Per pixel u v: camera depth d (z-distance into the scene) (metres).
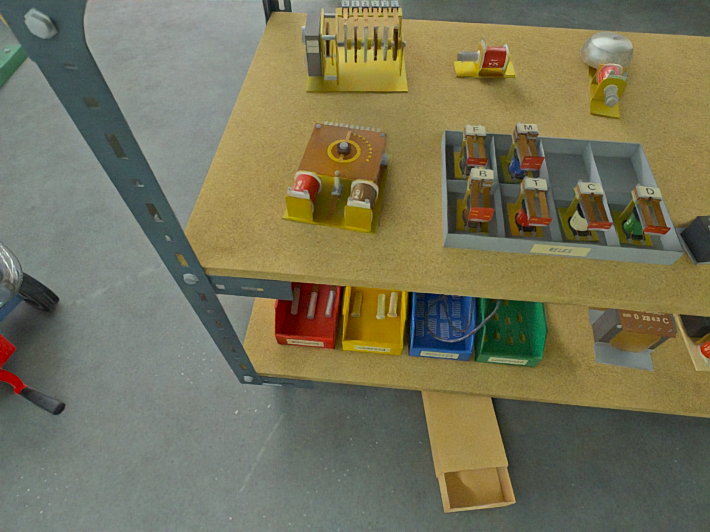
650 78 0.674
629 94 0.651
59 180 1.183
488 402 0.801
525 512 0.757
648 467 0.799
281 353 0.755
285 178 0.546
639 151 0.552
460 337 0.773
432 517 0.751
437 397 0.805
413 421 0.840
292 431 0.827
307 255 0.481
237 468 0.790
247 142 0.582
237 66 1.490
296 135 0.591
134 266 1.031
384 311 0.791
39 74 1.452
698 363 0.750
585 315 0.803
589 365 0.750
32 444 0.809
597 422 0.843
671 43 0.731
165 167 1.216
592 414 0.851
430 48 0.714
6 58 1.432
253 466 0.793
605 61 0.655
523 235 0.493
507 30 0.748
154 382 0.877
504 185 0.518
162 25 1.632
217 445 0.812
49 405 0.808
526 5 1.748
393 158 0.568
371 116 0.615
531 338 0.764
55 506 0.754
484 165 0.510
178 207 1.135
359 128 0.601
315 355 0.754
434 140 0.589
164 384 0.875
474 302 0.730
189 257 0.451
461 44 0.722
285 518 0.748
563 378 0.736
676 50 0.719
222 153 0.570
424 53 0.706
